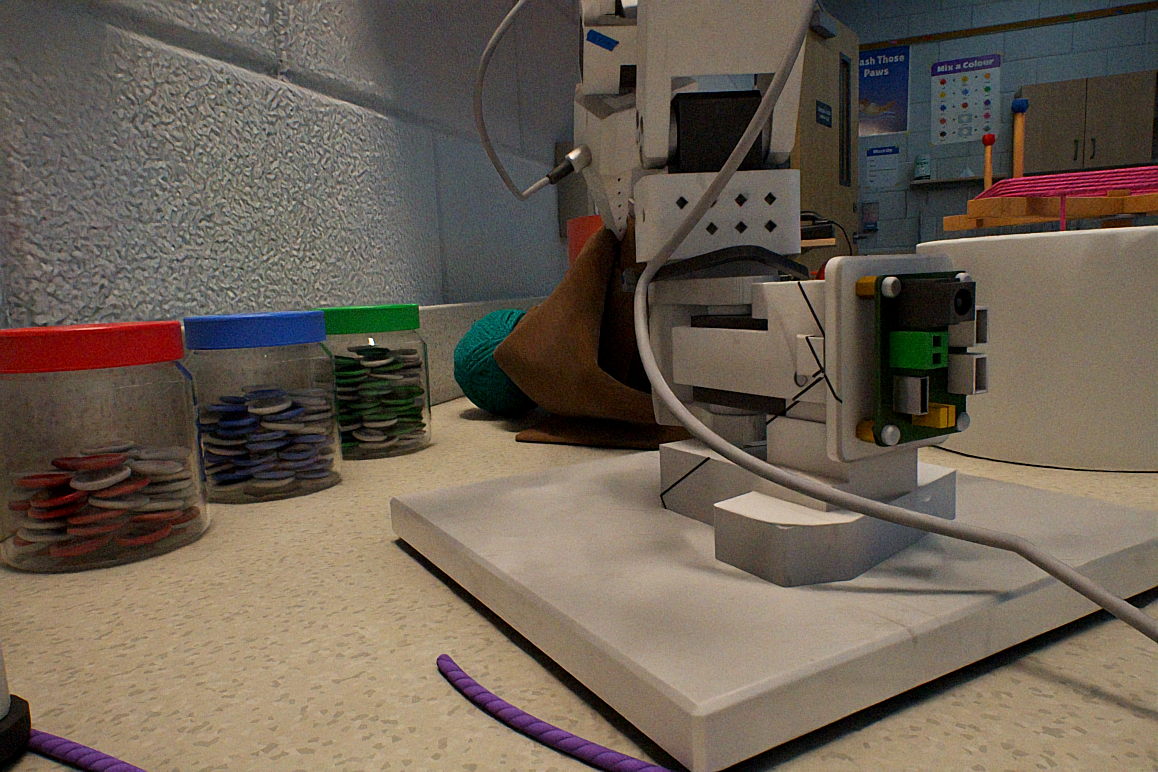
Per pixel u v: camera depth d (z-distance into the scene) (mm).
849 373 202
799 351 210
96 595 265
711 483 248
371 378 471
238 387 452
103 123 417
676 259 280
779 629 176
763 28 259
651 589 201
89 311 409
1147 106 5087
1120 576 214
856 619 179
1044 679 184
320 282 579
